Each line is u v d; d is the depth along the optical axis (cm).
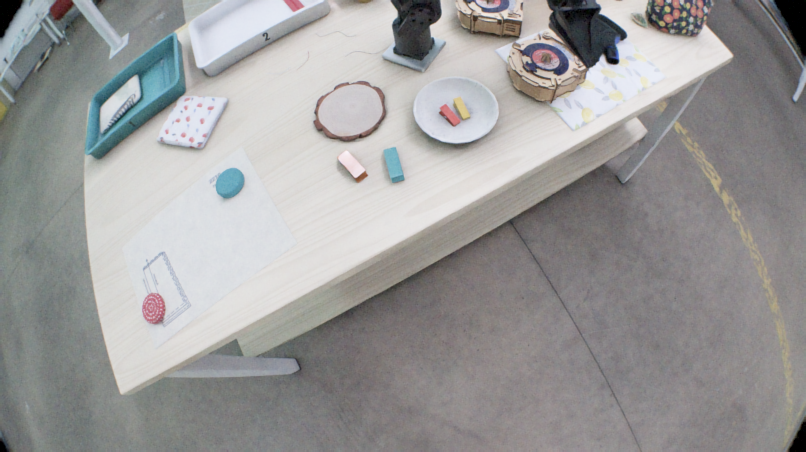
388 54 60.7
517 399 115.0
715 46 56.4
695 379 105.0
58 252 160.4
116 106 68.5
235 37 69.5
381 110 57.7
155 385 130.4
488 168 53.3
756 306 106.6
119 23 230.6
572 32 39.1
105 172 64.6
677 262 119.6
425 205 52.8
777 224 113.7
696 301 113.9
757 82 137.6
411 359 123.5
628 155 134.7
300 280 51.9
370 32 64.4
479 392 117.5
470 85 55.8
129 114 68.2
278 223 54.8
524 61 53.0
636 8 61.0
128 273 56.2
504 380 117.5
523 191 105.5
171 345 51.3
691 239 121.1
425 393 119.6
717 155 129.0
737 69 141.7
